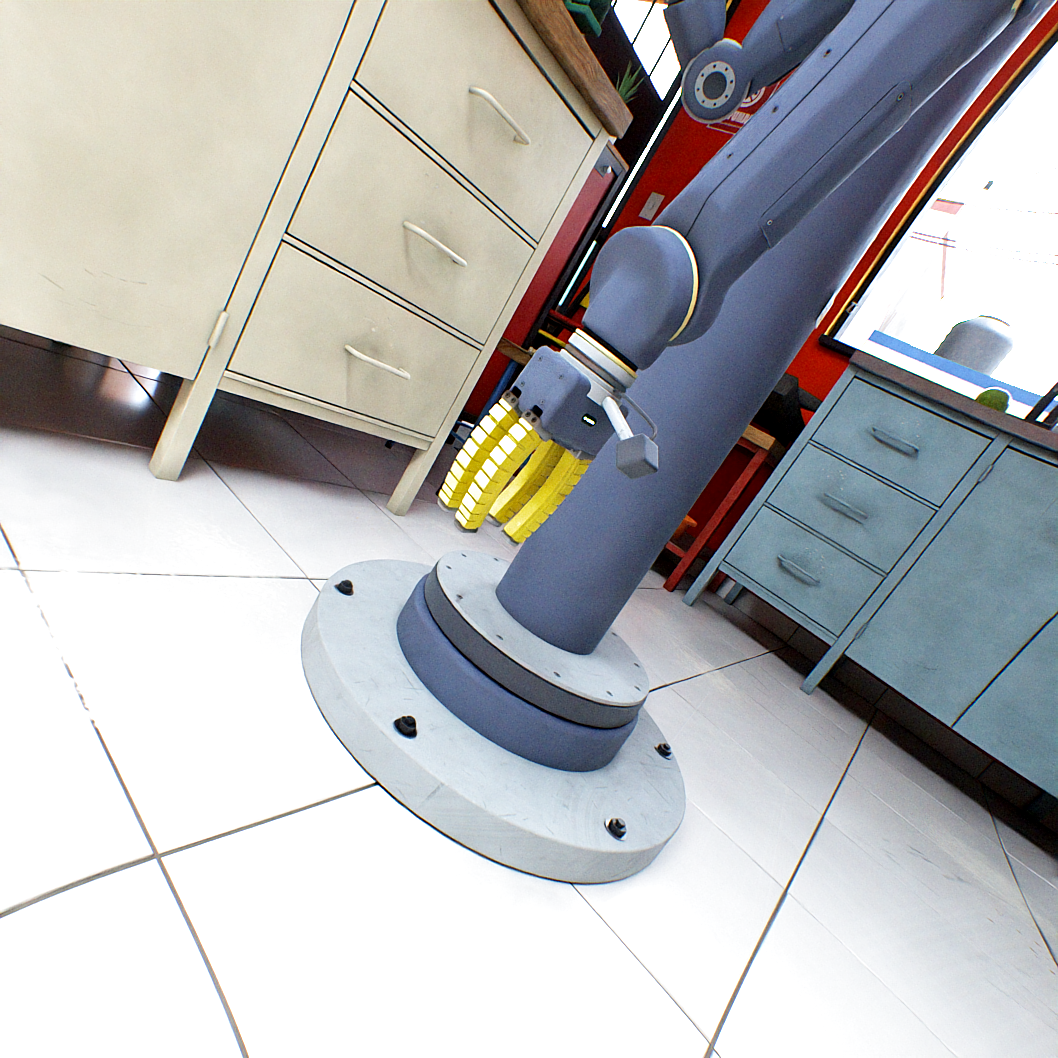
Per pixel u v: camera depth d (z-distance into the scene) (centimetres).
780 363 67.3
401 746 59.6
